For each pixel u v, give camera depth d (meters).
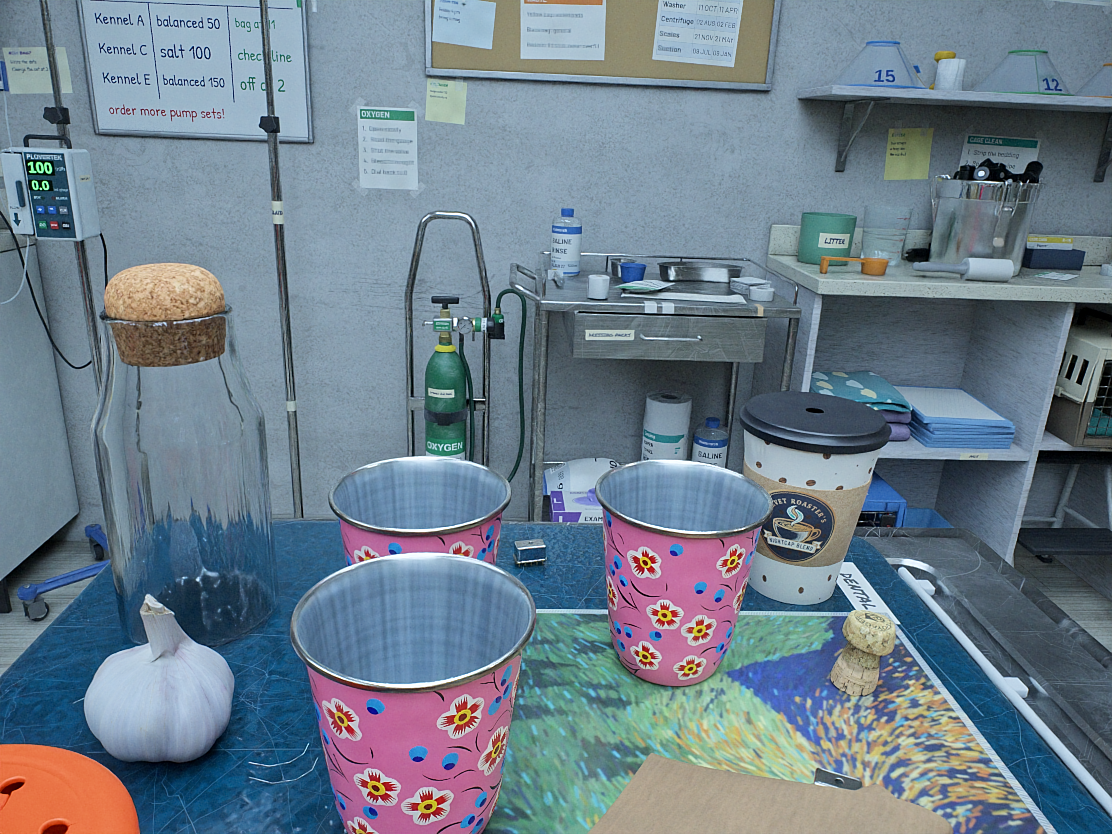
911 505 2.496
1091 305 2.313
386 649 0.327
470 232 2.186
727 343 1.811
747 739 0.366
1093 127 2.172
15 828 0.184
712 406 2.381
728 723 0.376
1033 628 0.518
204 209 2.135
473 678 0.254
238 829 0.311
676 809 0.314
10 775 0.200
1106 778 0.414
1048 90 1.909
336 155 2.106
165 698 0.323
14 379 2.058
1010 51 1.982
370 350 2.279
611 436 2.397
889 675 0.415
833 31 2.065
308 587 0.475
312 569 0.495
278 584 0.477
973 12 2.066
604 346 1.800
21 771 0.201
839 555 0.469
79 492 2.376
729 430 2.337
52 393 2.230
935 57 2.023
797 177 2.179
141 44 1.993
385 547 0.351
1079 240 2.246
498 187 2.151
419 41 2.028
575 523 0.626
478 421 2.362
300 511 2.136
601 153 2.135
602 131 2.118
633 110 2.104
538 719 0.373
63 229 1.758
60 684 0.386
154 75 2.017
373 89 2.059
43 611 2.034
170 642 0.335
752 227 2.217
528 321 2.273
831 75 2.099
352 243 2.181
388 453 2.382
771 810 0.305
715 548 0.360
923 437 2.082
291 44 2.009
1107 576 2.349
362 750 0.265
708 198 2.186
